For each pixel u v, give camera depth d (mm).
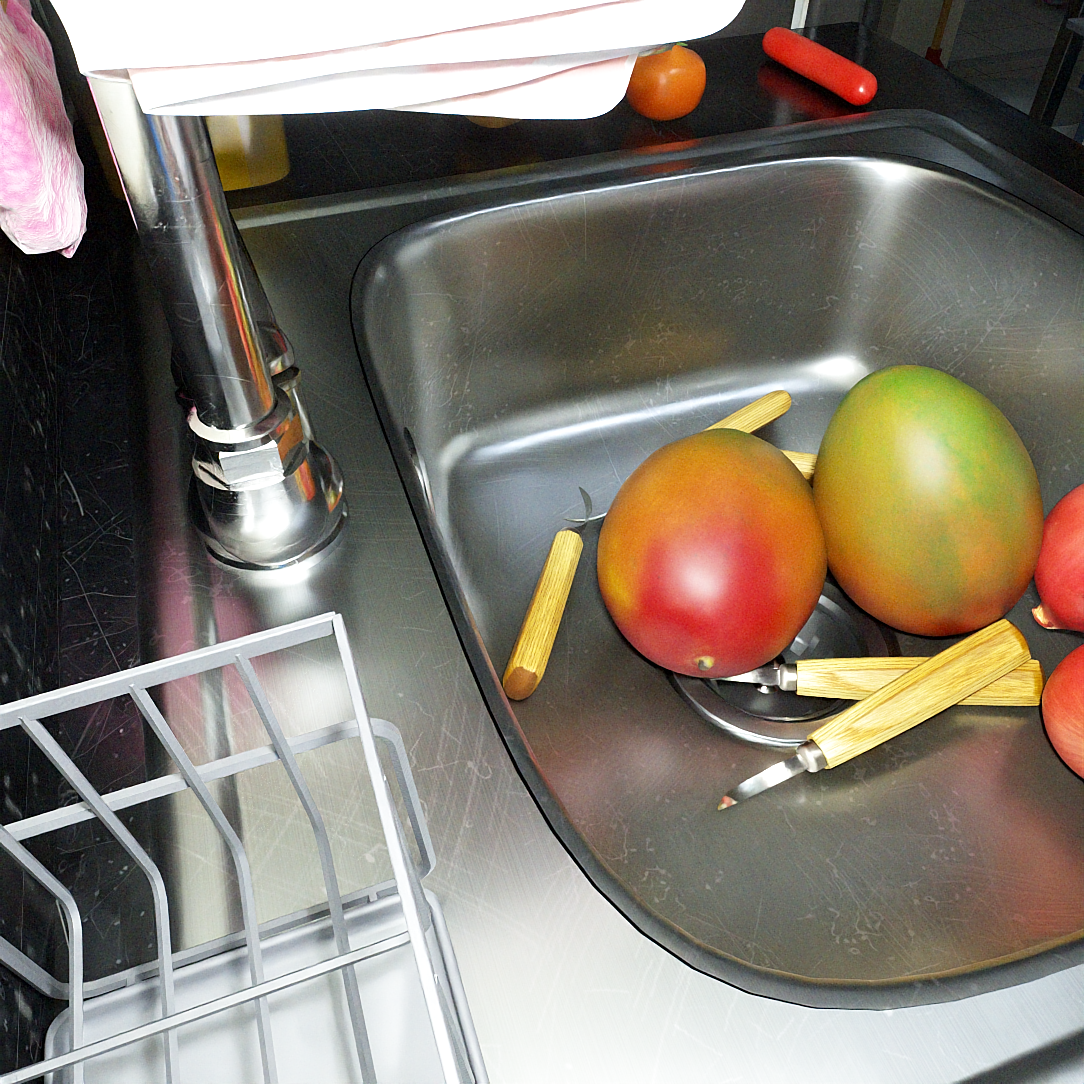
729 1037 208
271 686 277
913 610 428
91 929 229
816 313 592
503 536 529
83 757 263
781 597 418
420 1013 202
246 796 251
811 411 601
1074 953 221
